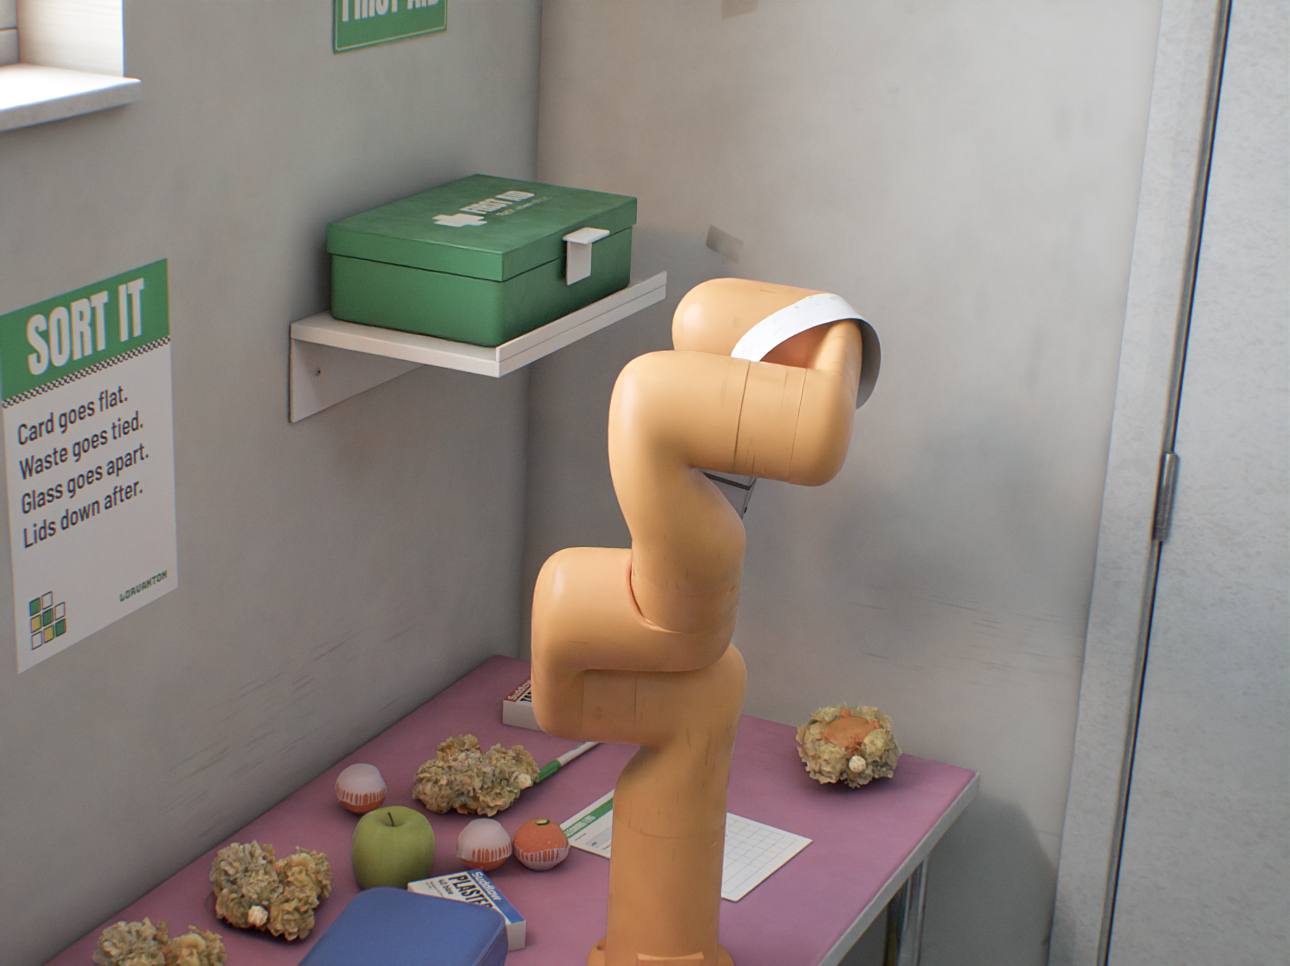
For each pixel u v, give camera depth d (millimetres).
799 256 2416
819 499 2483
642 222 2484
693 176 2443
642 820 1916
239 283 2058
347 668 2354
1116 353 2297
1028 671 2433
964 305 2352
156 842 2104
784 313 1772
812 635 2532
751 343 1763
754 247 2435
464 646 2577
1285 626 2301
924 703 2496
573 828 2250
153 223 1930
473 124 2379
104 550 1952
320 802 2279
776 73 2371
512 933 2027
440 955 1878
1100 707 2393
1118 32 2209
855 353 1749
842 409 1684
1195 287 2247
